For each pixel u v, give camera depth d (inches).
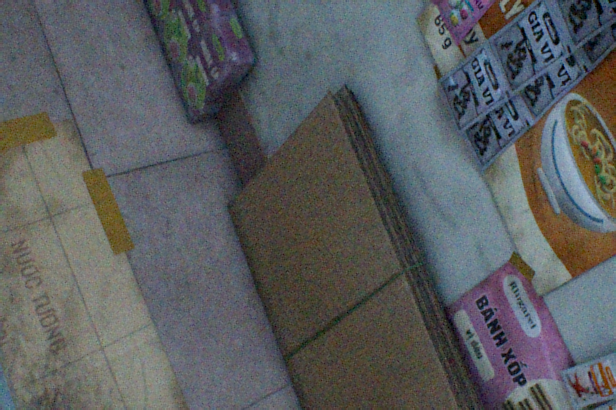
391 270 50.35
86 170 56.37
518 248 45.89
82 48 60.38
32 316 50.05
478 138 46.35
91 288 53.19
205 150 63.86
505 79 43.90
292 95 58.43
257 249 60.76
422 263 50.46
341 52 53.89
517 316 46.92
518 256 45.91
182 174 61.57
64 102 57.61
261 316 60.98
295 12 56.58
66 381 49.79
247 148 63.33
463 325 50.10
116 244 55.56
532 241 45.10
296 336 58.95
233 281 60.64
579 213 42.60
